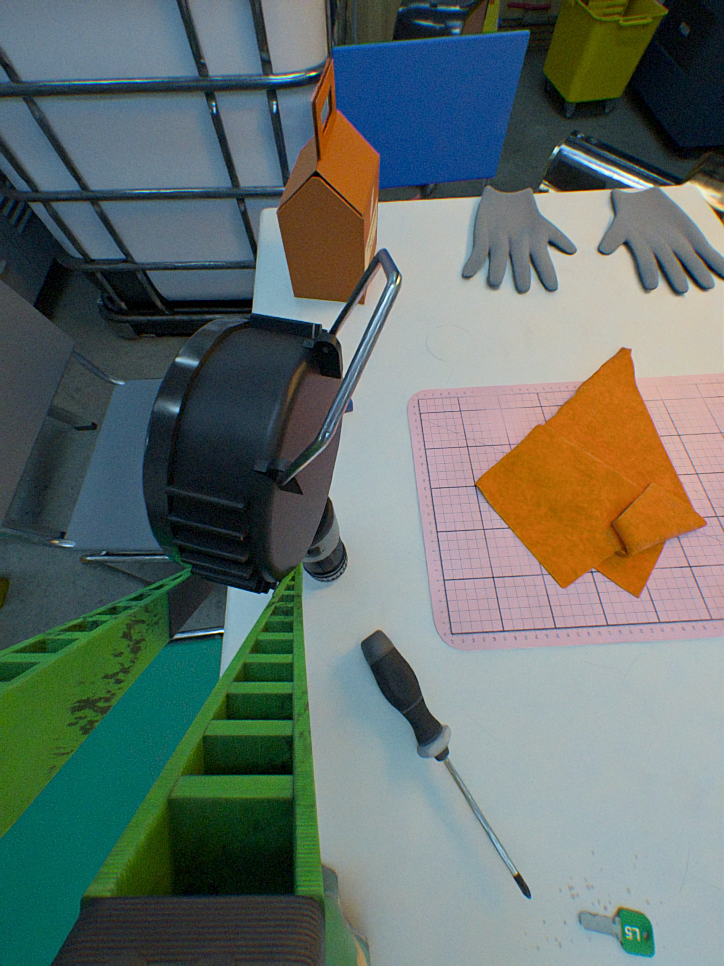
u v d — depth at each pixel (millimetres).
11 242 1317
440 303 503
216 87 772
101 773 534
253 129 864
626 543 343
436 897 265
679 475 391
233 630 341
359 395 445
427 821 283
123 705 568
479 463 402
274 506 97
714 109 1676
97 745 548
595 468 375
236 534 92
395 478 399
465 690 317
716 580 347
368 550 368
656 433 408
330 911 227
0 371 580
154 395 805
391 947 256
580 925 258
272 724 53
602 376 432
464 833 279
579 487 370
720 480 387
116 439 762
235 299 1357
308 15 728
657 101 1909
